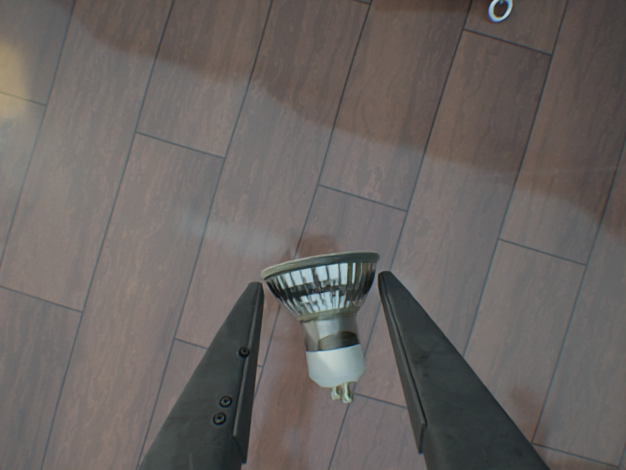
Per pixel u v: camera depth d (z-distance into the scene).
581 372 0.288
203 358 0.124
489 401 0.100
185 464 0.093
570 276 0.286
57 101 0.286
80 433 0.290
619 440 0.288
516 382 0.288
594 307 0.287
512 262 0.287
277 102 0.286
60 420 0.290
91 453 0.291
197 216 0.287
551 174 0.285
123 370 0.289
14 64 0.286
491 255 0.287
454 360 0.113
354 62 0.285
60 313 0.289
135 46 0.285
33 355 0.290
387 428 0.289
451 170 0.286
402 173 0.286
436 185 0.286
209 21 0.285
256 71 0.285
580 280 0.286
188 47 0.285
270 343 0.288
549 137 0.285
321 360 0.139
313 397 0.289
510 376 0.288
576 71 0.284
